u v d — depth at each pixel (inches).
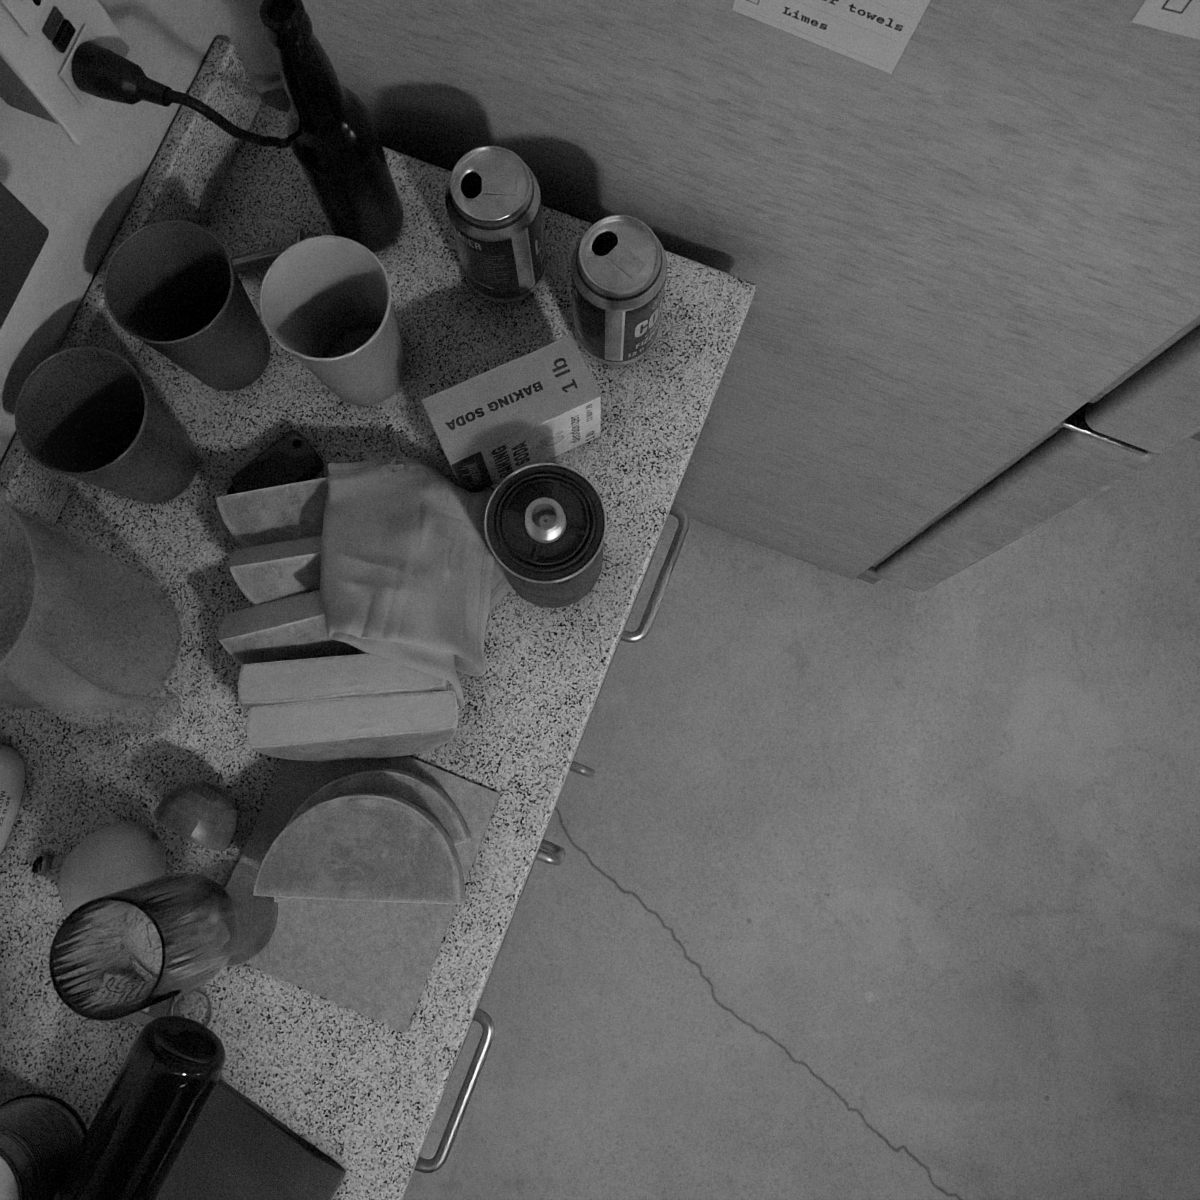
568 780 64.45
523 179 27.65
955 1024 61.82
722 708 65.12
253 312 29.66
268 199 32.73
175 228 27.70
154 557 30.81
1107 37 20.50
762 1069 61.50
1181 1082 61.14
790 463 49.72
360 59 31.33
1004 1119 60.89
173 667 30.25
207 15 30.08
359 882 26.80
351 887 26.77
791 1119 61.01
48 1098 28.14
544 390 28.05
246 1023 28.55
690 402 31.46
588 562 25.78
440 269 32.28
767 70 25.07
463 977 28.70
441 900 26.74
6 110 24.27
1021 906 62.93
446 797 28.67
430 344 31.86
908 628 65.86
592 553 25.87
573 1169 60.67
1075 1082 61.19
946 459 42.46
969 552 52.02
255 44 32.95
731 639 65.86
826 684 65.31
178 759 29.79
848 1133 60.85
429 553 28.34
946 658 65.52
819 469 49.01
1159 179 23.49
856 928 62.80
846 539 57.67
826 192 28.73
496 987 62.43
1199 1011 61.80
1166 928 62.62
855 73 24.04
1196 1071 61.24
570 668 30.12
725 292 32.05
